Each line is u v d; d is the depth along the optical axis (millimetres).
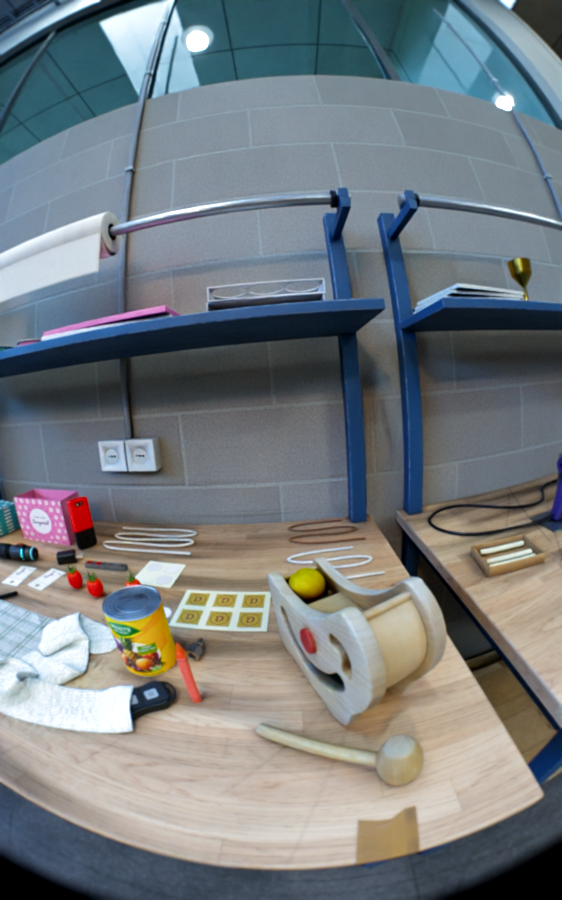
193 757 154
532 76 727
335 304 477
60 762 105
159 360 790
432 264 746
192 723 199
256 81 757
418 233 745
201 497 791
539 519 492
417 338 753
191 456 790
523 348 734
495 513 592
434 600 202
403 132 736
